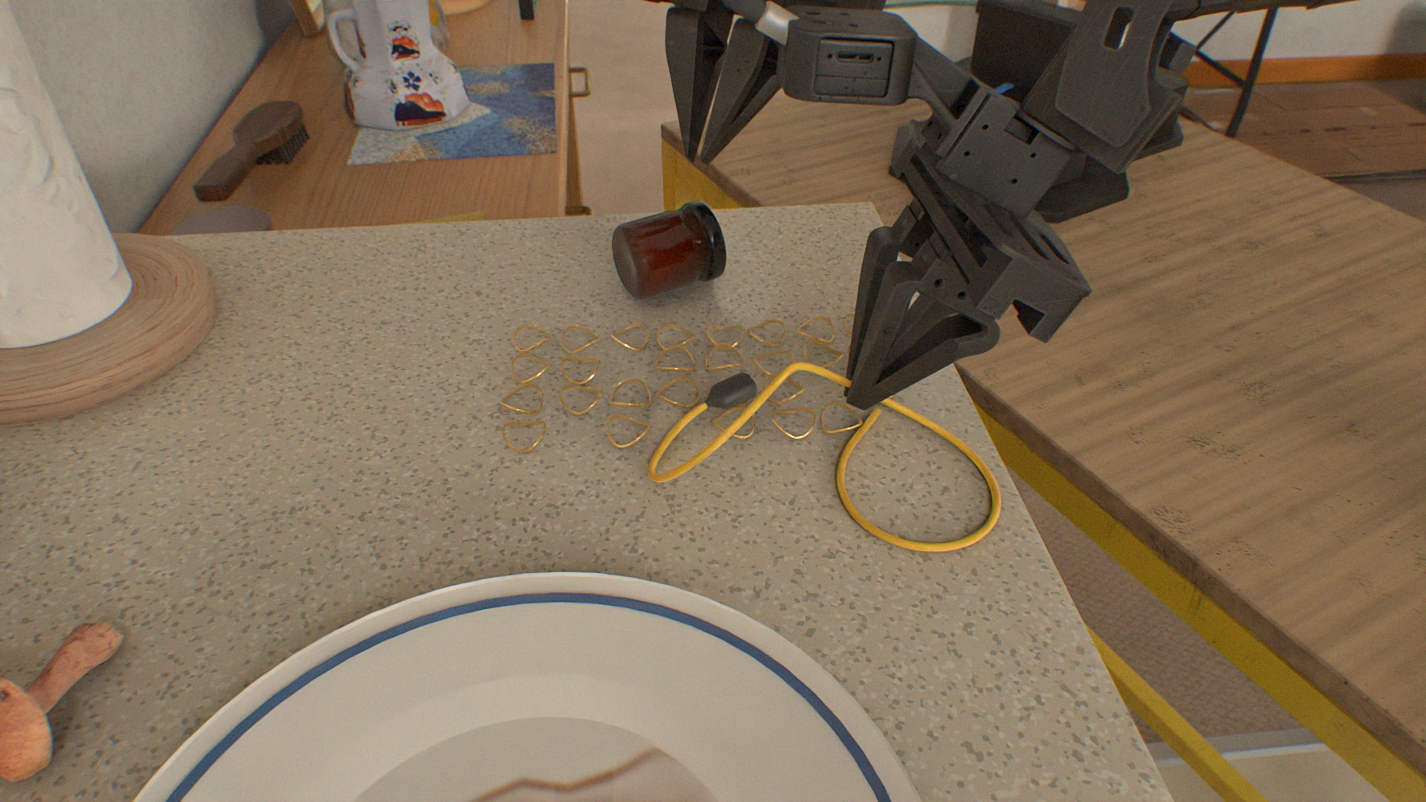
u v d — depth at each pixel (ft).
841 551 1.314
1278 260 2.454
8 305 1.511
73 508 1.372
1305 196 2.730
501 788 1.026
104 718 1.110
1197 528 1.724
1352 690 1.471
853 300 1.802
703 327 1.731
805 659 1.095
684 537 1.333
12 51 1.394
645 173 8.940
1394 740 1.433
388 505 1.379
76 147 2.666
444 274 1.868
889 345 1.359
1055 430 1.933
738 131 1.791
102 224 1.611
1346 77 10.796
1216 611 1.669
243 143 3.049
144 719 1.109
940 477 1.429
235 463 1.447
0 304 1.506
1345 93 10.006
